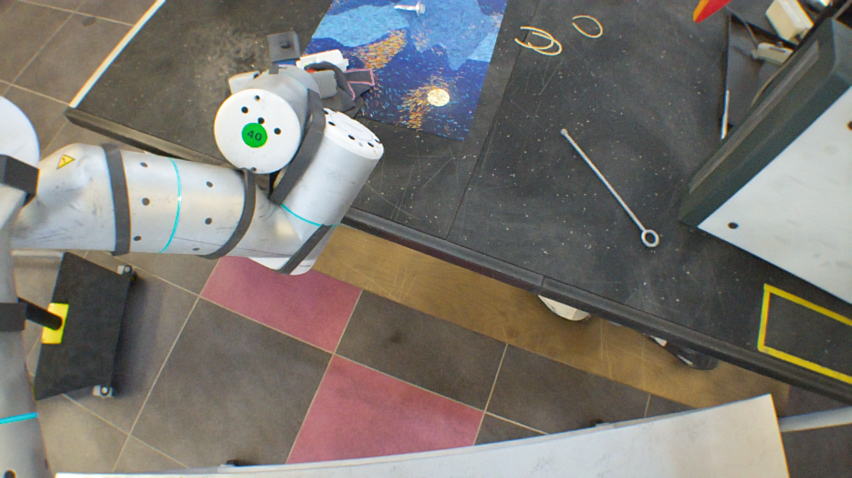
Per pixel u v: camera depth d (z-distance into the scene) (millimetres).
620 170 884
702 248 827
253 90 506
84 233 403
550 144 900
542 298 1360
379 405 1441
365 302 1568
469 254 805
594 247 819
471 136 899
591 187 866
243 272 1591
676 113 949
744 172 664
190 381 1439
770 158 617
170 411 1398
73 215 388
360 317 1548
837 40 473
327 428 1407
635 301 782
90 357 1328
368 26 1004
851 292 753
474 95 937
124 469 1316
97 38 2016
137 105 906
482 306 1391
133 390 1415
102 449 1334
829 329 771
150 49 969
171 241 475
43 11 2104
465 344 1526
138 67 947
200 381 1441
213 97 917
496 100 937
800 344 759
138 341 1479
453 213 834
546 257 808
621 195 863
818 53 505
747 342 759
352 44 981
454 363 1501
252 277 1586
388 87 937
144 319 1509
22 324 295
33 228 376
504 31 1016
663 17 1071
